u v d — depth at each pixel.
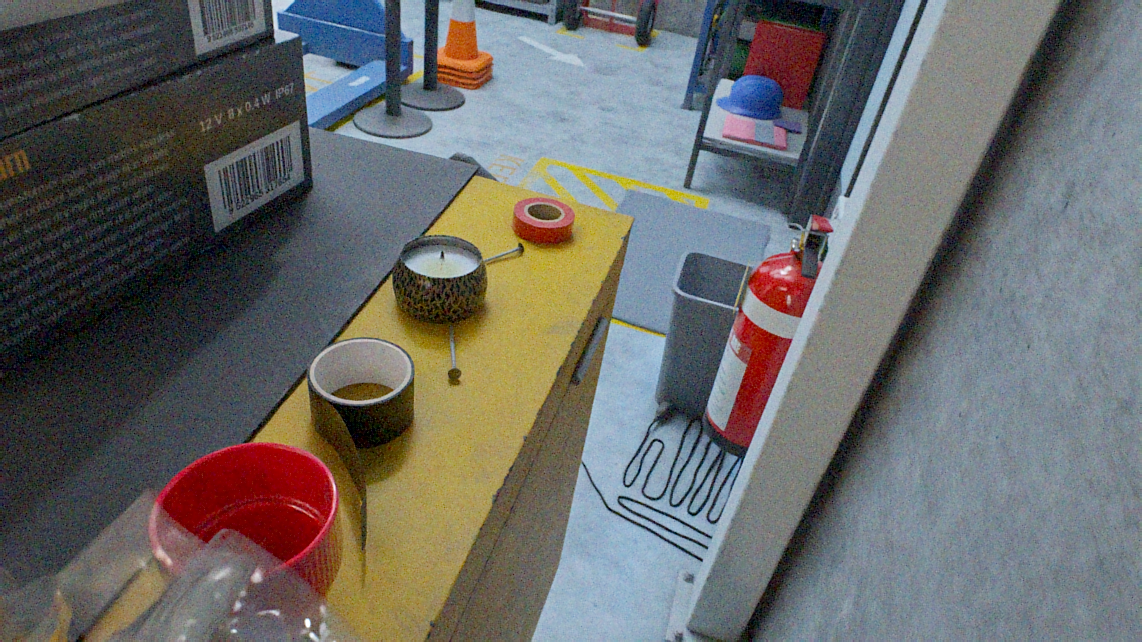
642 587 1.439
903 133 0.780
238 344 0.539
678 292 1.645
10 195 0.448
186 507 0.347
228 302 0.576
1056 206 0.621
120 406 0.476
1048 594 0.474
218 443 0.463
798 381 0.991
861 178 0.886
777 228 2.755
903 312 0.893
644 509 1.596
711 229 2.665
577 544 1.500
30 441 0.444
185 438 0.462
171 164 0.561
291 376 0.520
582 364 0.676
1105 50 0.611
